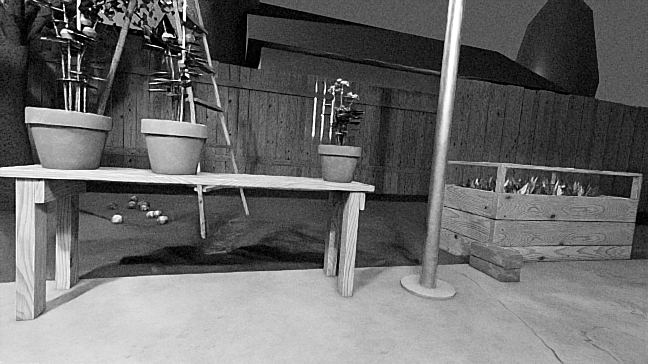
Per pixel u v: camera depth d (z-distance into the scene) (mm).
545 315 1129
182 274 1260
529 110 4692
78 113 895
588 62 11167
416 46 9279
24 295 869
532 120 4727
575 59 11060
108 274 1215
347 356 807
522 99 4634
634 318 1168
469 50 10589
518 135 4685
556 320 1098
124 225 2140
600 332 1041
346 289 1147
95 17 2742
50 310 933
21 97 2370
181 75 1003
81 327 858
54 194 908
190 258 1590
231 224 2381
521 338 961
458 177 4452
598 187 5258
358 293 1188
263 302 1062
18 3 2112
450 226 2046
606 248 1968
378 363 789
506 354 872
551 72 11279
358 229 2521
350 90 5105
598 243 1944
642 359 908
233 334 867
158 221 2221
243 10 8011
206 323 913
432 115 5587
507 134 4621
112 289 1086
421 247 2117
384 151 5387
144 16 3015
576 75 10982
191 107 2087
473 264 1595
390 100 5332
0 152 2306
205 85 4477
